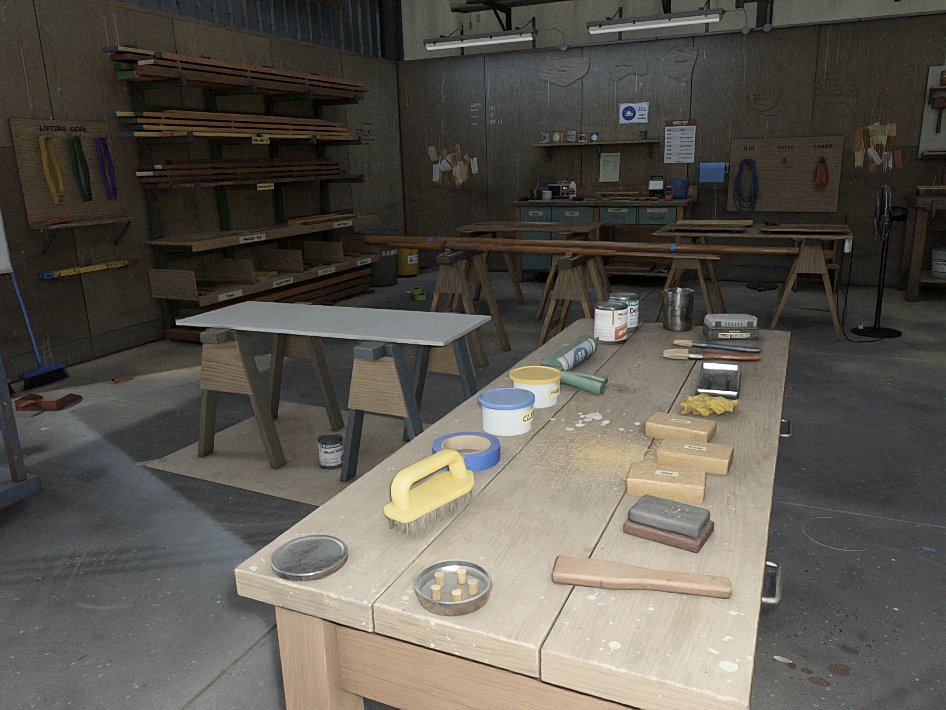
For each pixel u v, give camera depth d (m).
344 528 0.971
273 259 6.386
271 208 6.615
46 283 4.697
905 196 6.615
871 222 6.779
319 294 6.625
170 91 5.474
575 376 1.511
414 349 5.103
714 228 5.152
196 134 5.128
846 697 1.751
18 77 4.424
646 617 0.764
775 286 6.932
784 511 2.662
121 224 5.176
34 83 4.518
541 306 5.855
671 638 0.730
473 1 7.311
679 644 0.720
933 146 6.416
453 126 8.272
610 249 4.304
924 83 6.347
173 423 3.760
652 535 0.910
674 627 0.747
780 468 3.024
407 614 0.786
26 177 4.501
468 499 1.021
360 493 1.072
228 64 5.379
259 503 2.842
